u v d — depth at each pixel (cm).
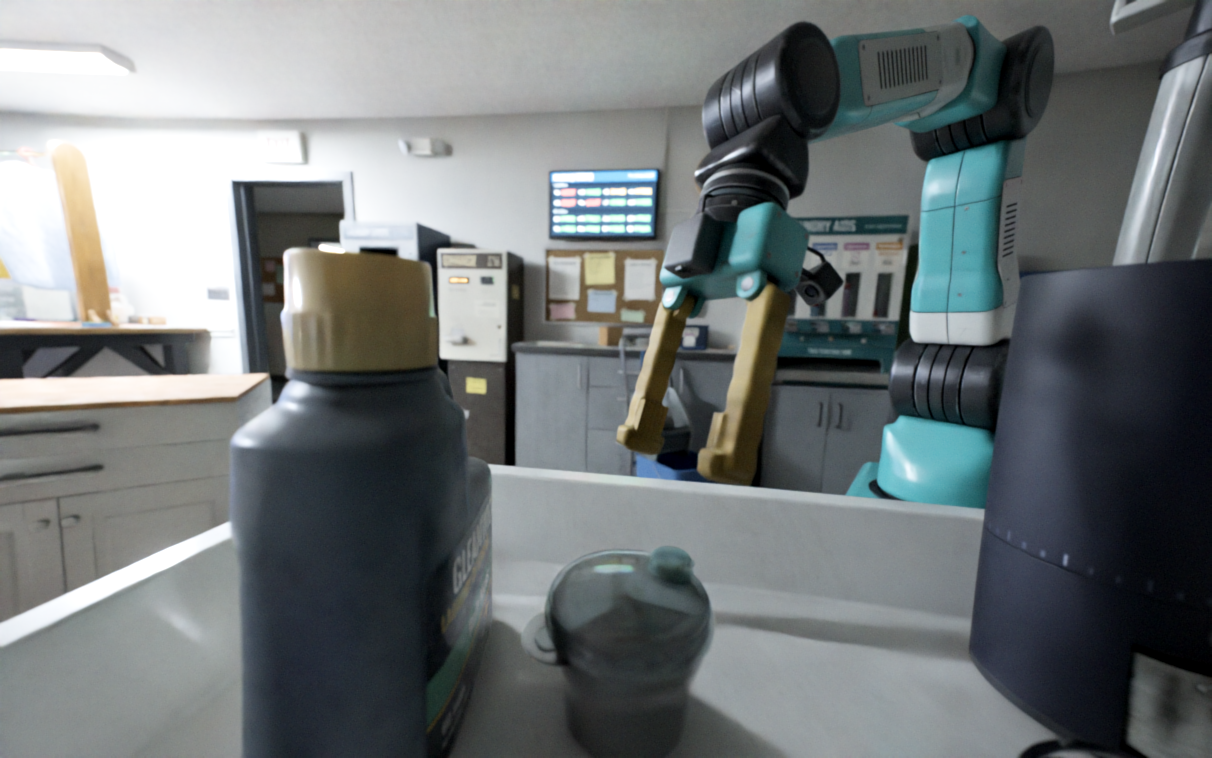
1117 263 55.2
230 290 340.7
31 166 290.7
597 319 295.8
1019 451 30.1
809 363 258.5
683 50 219.1
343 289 20.0
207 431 144.3
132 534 139.1
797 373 242.5
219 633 31.6
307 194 514.6
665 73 239.0
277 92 279.8
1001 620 31.3
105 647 27.0
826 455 245.8
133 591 28.8
